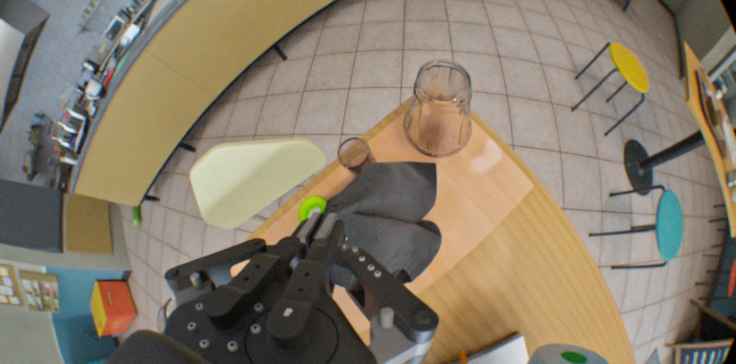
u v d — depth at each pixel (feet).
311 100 4.384
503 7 3.793
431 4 4.265
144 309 4.700
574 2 3.266
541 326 0.789
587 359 0.297
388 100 3.959
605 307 0.665
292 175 1.822
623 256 2.158
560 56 3.220
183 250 4.538
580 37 3.113
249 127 4.677
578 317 0.722
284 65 4.850
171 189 5.098
